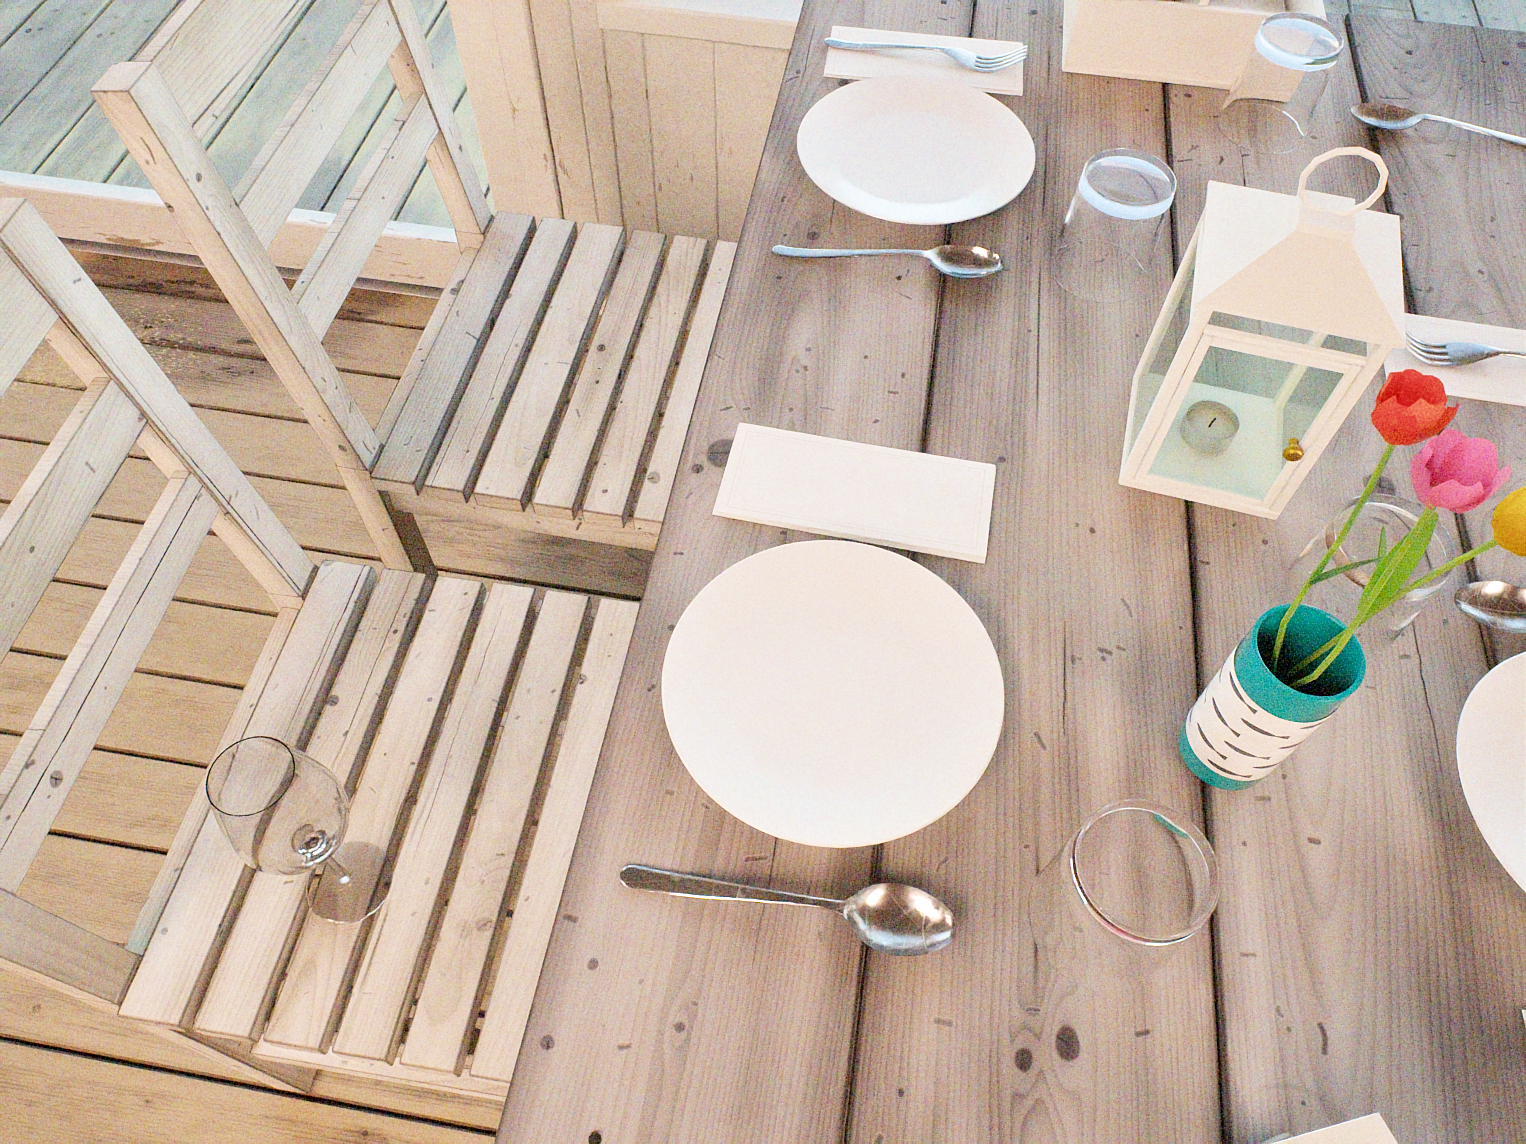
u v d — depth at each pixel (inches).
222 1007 34.13
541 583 64.33
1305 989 23.67
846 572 28.70
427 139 48.50
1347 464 31.77
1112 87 41.78
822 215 37.32
